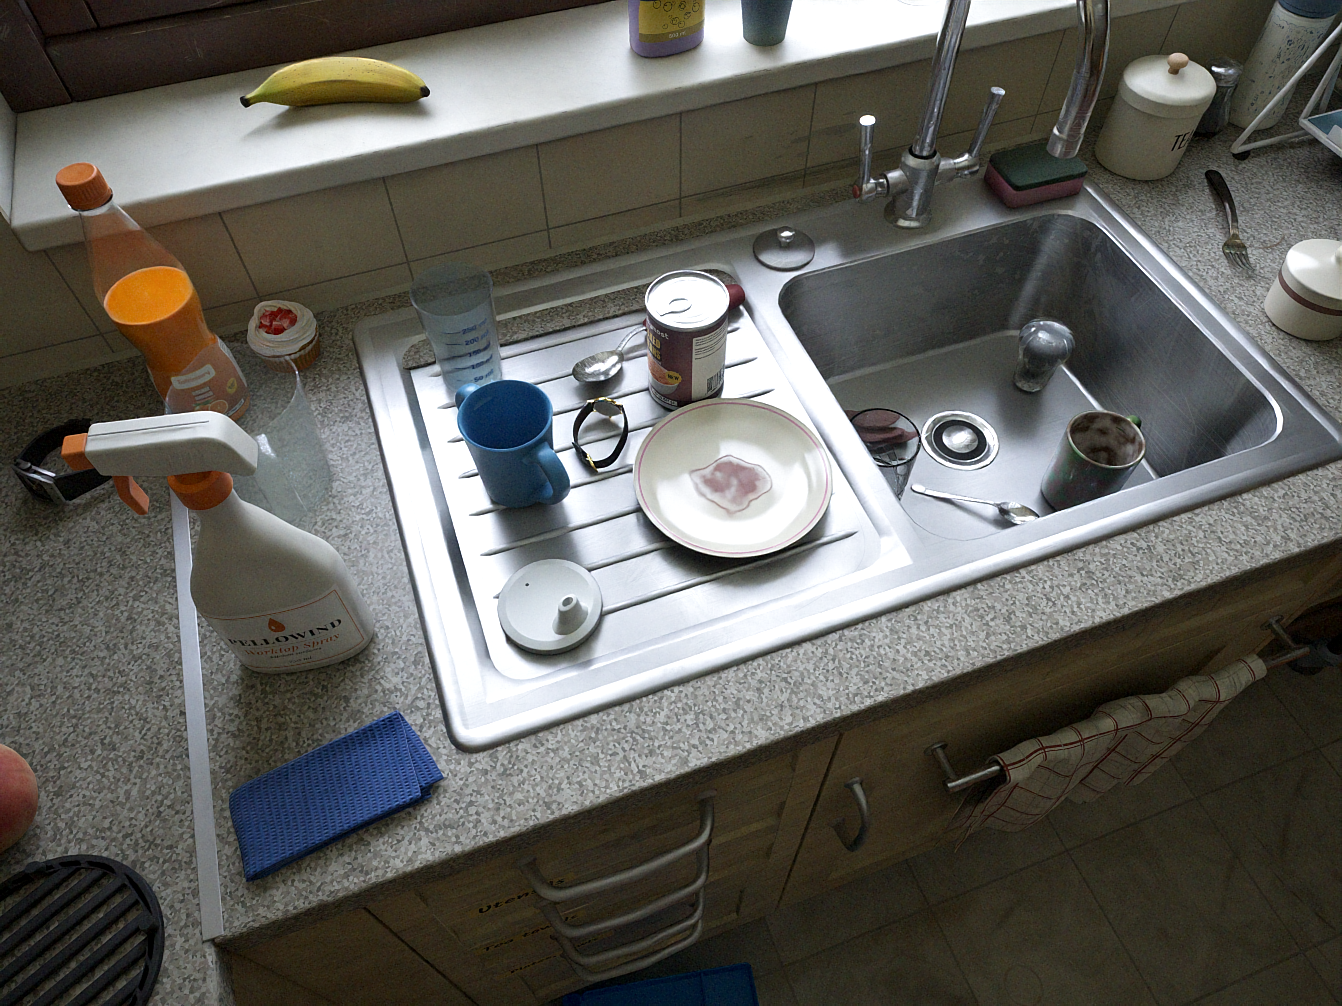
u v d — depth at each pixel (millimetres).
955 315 1153
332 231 931
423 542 822
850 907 1477
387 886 668
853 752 865
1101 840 1534
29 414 913
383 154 875
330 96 902
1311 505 841
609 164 981
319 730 726
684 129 980
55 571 810
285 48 944
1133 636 917
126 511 846
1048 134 1162
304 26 934
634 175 1003
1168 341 1012
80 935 636
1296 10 1052
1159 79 1044
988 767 929
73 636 774
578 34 985
